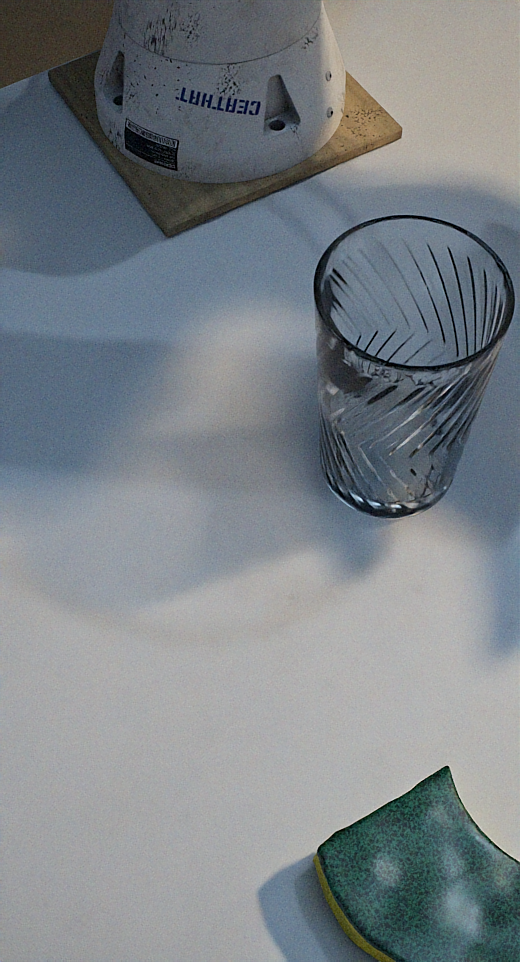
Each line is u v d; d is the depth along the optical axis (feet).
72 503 1.940
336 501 1.945
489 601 1.856
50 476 1.966
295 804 1.692
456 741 1.741
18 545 1.901
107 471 1.971
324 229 2.243
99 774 1.712
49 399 2.043
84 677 1.788
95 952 1.581
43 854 1.650
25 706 1.763
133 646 1.815
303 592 1.863
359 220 2.256
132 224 2.248
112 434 2.008
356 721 1.757
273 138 2.208
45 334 2.114
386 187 2.302
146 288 2.168
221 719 1.757
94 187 2.298
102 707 1.764
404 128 2.388
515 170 2.332
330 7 2.590
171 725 1.752
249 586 1.868
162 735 1.744
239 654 1.810
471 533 1.917
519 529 1.921
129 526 1.920
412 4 2.600
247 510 1.936
